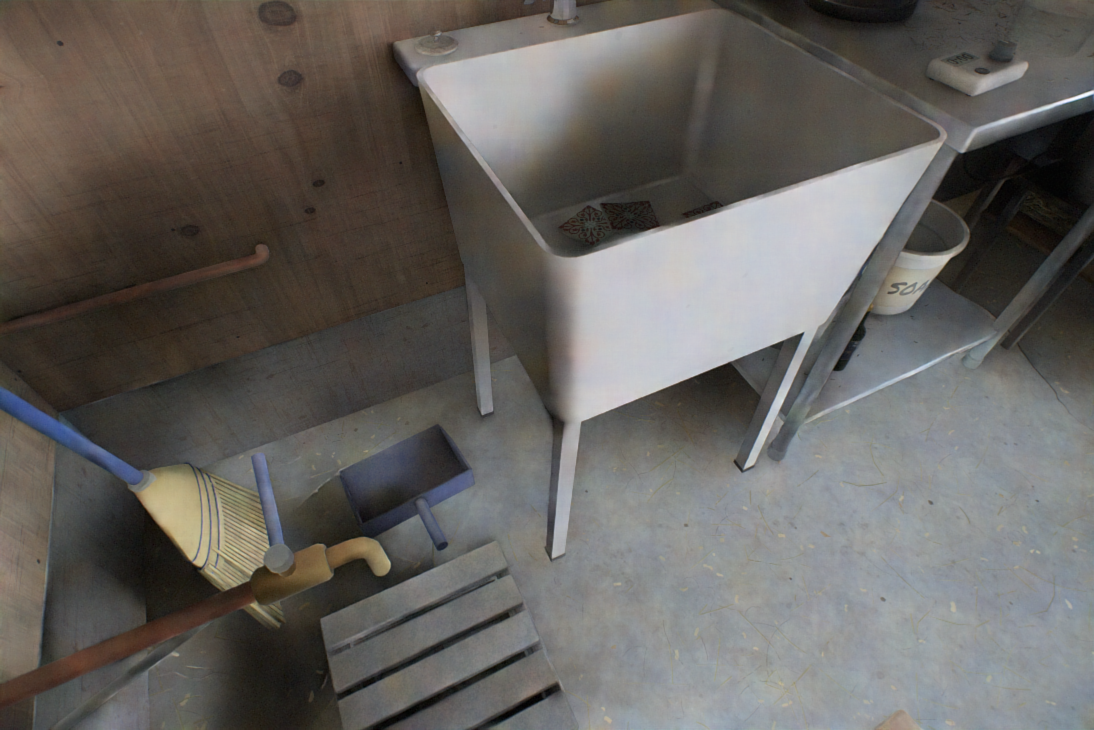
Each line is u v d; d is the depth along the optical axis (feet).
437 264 4.248
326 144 3.308
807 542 4.204
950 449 4.686
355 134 3.339
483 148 3.271
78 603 3.264
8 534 2.930
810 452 4.682
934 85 2.682
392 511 4.146
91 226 3.081
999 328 4.855
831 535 4.236
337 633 3.455
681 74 3.505
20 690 1.685
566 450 3.078
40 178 2.835
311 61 2.984
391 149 3.492
